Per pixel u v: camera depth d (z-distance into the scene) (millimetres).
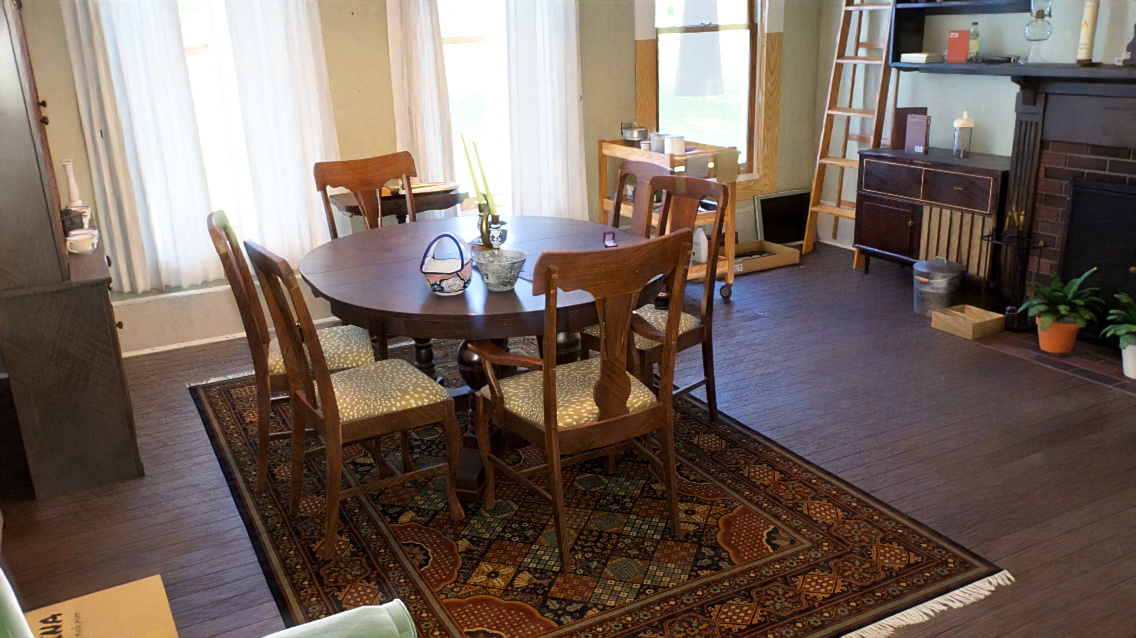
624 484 3403
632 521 3152
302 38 4898
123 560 3056
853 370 4404
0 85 3093
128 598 2442
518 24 5442
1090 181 4541
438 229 4071
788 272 6057
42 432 3418
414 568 2931
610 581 2828
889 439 3699
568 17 5544
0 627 1378
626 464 3550
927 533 3029
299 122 4939
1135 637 2532
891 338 4804
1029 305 4551
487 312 2905
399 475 3064
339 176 4414
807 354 4625
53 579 2969
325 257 3654
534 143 5598
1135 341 4222
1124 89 4325
